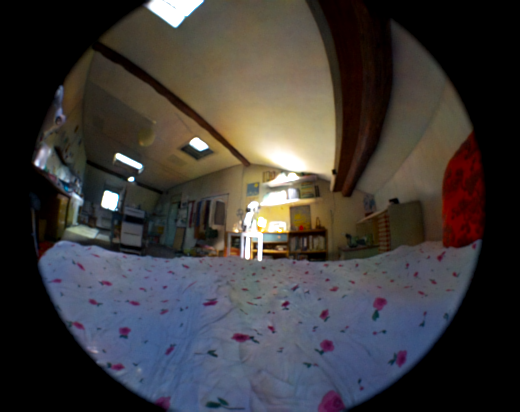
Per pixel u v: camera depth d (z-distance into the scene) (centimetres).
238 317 13.9
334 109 83.6
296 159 209.6
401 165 82.5
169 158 297.1
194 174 394.7
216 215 277.5
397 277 22.7
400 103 34.9
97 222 285.2
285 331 13.6
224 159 319.3
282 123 137.3
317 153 164.1
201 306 14.9
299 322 15.8
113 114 111.0
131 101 108.6
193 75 88.9
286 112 116.5
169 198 491.0
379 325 5.9
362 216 180.5
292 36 34.0
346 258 85.7
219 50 55.9
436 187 32.9
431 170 36.5
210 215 273.0
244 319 13.9
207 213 289.4
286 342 10.0
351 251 85.3
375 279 29.1
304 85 74.5
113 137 165.8
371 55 16.0
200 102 140.4
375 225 121.1
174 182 451.5
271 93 97.4
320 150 154.1
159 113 157.0
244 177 321.1
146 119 159.7
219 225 295.4
